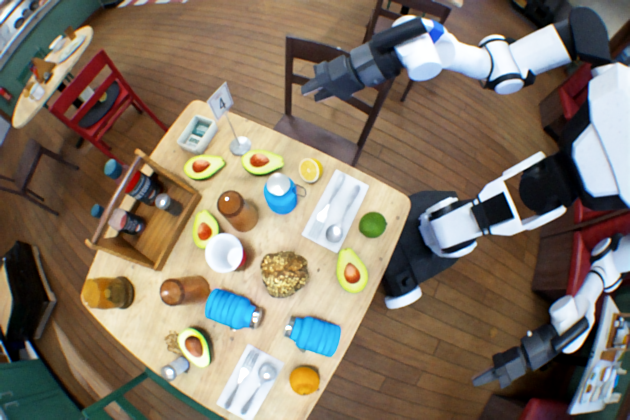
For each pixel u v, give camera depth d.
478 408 1.092
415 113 1.584
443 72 1.728
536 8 2.145
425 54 0.322
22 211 1.272
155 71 1.629
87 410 0.360
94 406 0.399
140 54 1.698
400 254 1.145
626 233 0.549
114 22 1.931
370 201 0.613
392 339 1.220
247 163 0.578
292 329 0.476
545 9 1.974
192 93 1.564
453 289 1.296
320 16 1.841
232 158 0.628
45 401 0.592
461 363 1.182
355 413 1.106
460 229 0.671
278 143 0.643
